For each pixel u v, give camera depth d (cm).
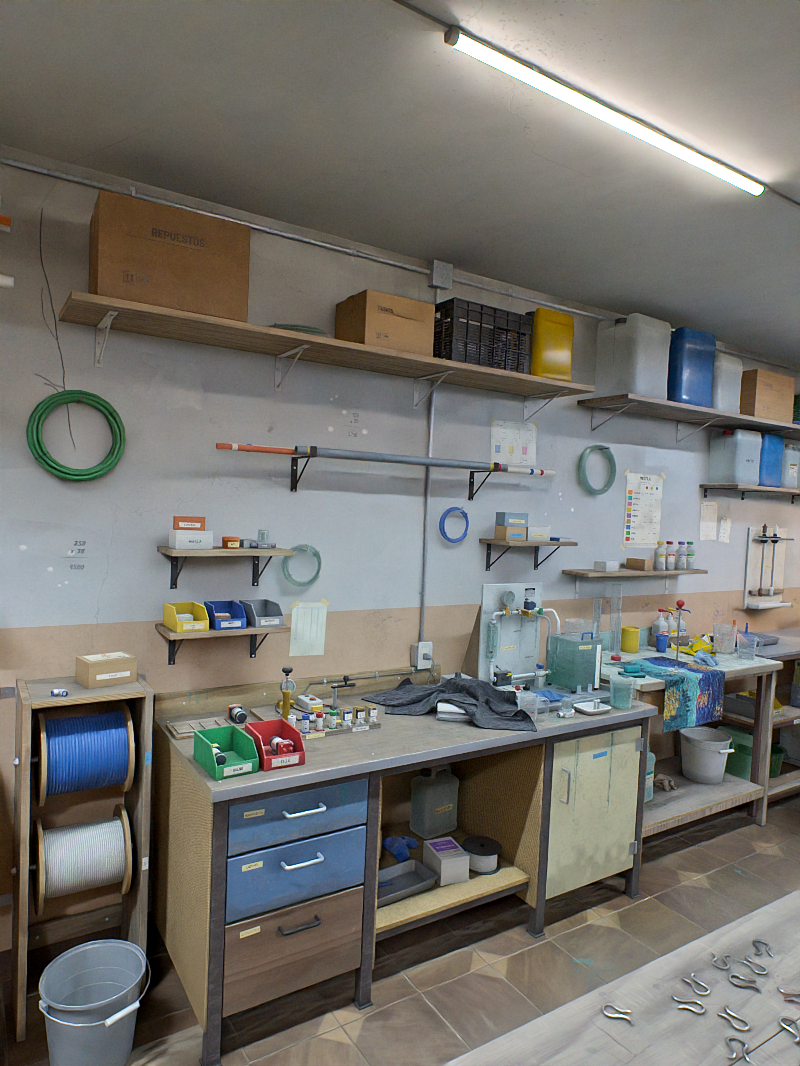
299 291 257.3
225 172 215.7
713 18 140.1
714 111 172.1
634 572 342.7
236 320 214.1
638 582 371.7
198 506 242.3
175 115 184.5
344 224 252.0
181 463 238.2
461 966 235.3
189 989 198.7
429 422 292.3
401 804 297.4
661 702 304.8
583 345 338.1
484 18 142.9
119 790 234.2
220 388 243.8
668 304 330.6
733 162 196.3
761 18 139.5
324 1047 197.8
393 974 229.8
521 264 285.3
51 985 190.8
